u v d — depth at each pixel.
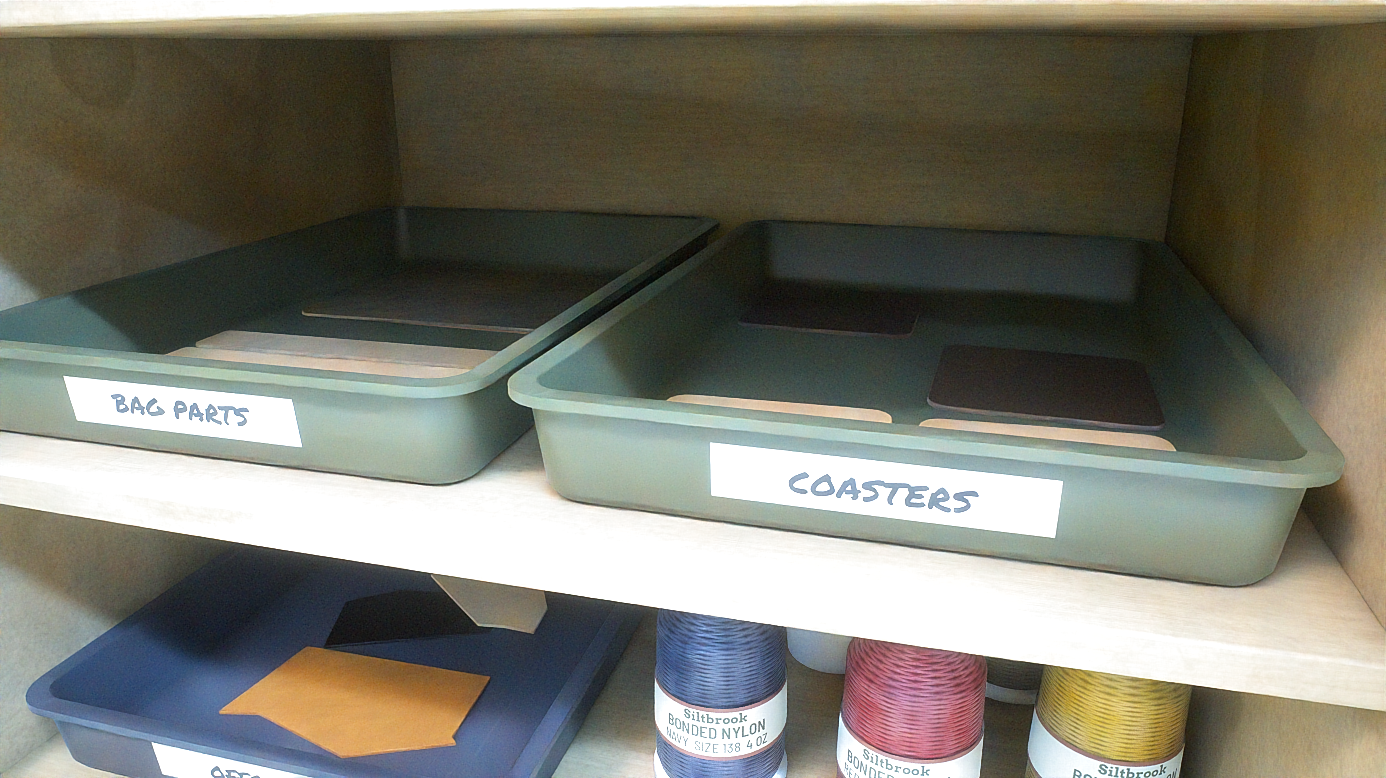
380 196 0.740
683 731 0.438
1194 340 0.430
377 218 0.703
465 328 0.554
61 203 0.476
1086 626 0.273
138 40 0.511
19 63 0.447
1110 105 0.612
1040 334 0.541
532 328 0.544
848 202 0.676
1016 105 0.627
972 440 0.286
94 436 0.396
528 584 0.320
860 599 0.289
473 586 0.623
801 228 0.648
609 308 0.482
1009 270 0.616
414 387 0.333
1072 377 0.462
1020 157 0.637
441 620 0.589
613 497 0.338
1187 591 0.289
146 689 0.519
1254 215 0.434
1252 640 0.265
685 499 0.330
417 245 0.726
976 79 0.629
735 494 0.323
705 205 0.705
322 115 0.665
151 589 0.553
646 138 0.701
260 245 0.587
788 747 0.489
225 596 0.578
